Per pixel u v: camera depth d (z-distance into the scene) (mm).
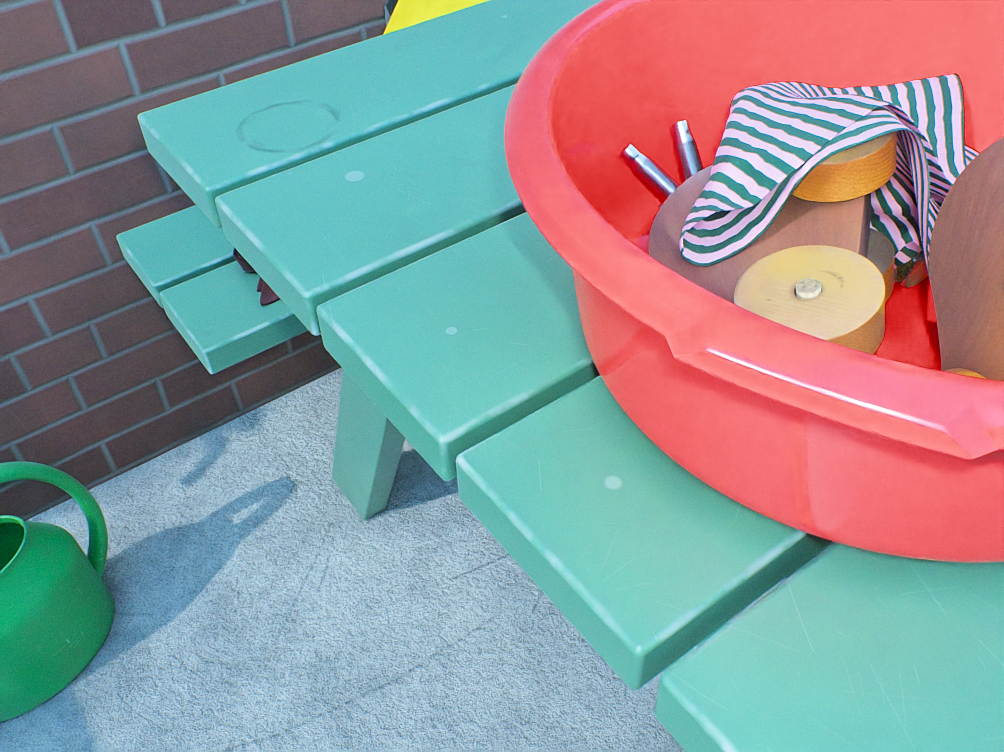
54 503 1353
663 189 532
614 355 423
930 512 356
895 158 434
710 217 448
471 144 668
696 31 543
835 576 401
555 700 1120
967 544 370
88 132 1084
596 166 520
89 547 1204
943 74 565
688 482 440
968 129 574
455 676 1146
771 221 423
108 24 1031
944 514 355
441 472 483
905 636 379
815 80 582
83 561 1145
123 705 1131
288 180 640
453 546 1286
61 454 1312
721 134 590
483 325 525
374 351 512
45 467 1080
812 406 295
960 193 383
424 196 621
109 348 1263
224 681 1150
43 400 1246
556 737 1088
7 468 1035
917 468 336
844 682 366
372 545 1291
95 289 1201
